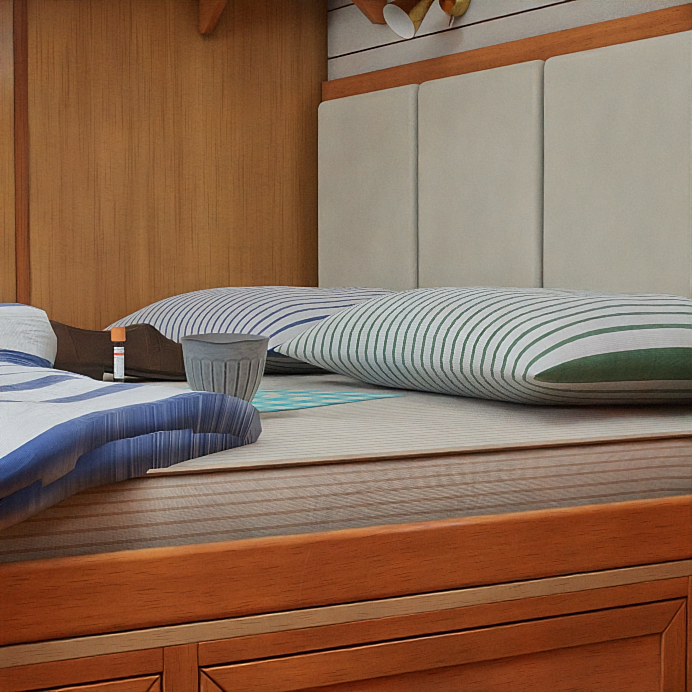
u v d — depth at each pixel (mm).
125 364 2047
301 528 1312
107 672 1188
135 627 1200
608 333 1571
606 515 1433
